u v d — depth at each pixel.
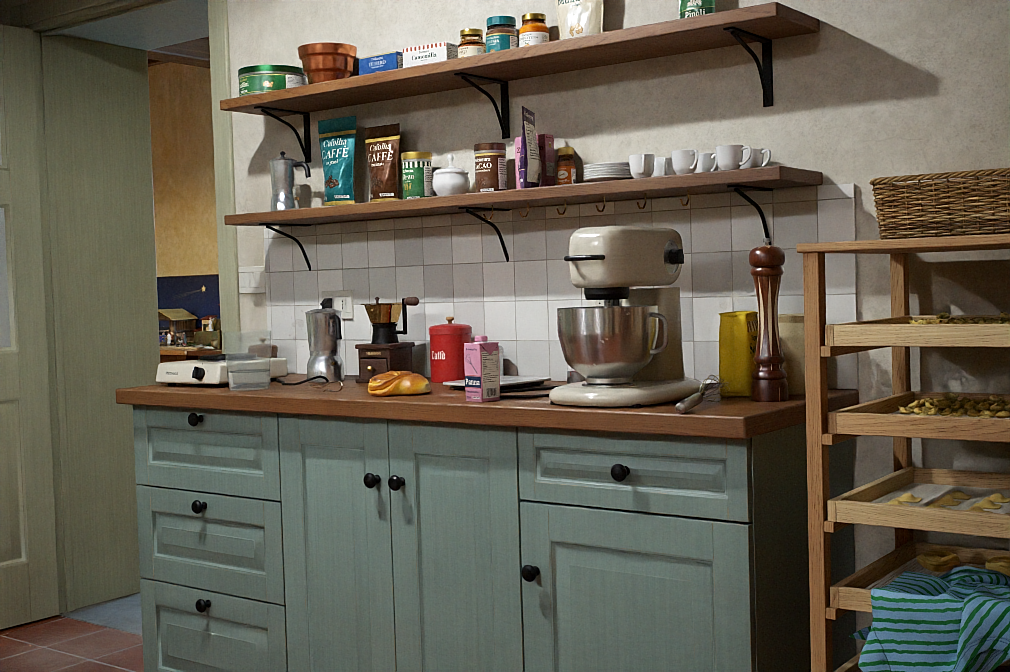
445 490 2.543
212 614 3.023
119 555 4.559
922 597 1.968
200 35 4.418
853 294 2.500
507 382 2.745
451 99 3.130
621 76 2.821
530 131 2.782
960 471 2.312
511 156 3.023
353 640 2.730
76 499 4.411
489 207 2.940
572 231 2.910
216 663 3.025
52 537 4.283
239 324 3.660
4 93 4.143
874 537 2.513
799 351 2.428
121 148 4.565
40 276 4.245
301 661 2.836
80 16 4.072
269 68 3.253
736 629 2.150
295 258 3.490
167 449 3.099
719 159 2.485
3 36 4.138
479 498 2.493
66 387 4.378
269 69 3.253
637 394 2.274
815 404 2.050
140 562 3.190
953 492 2.192
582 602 2.348
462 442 2.508
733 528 2.143
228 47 3.625
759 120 2.619
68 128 4.384
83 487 4.434
